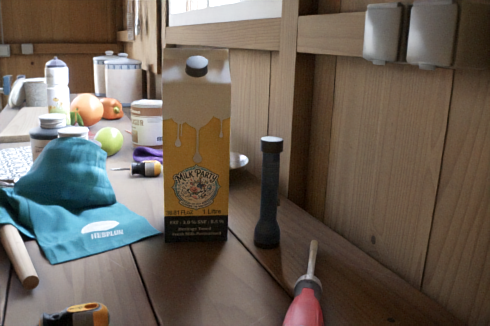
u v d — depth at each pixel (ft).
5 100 8.877
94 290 1.578
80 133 2.309
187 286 1.627
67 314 1.279
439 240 1.702
